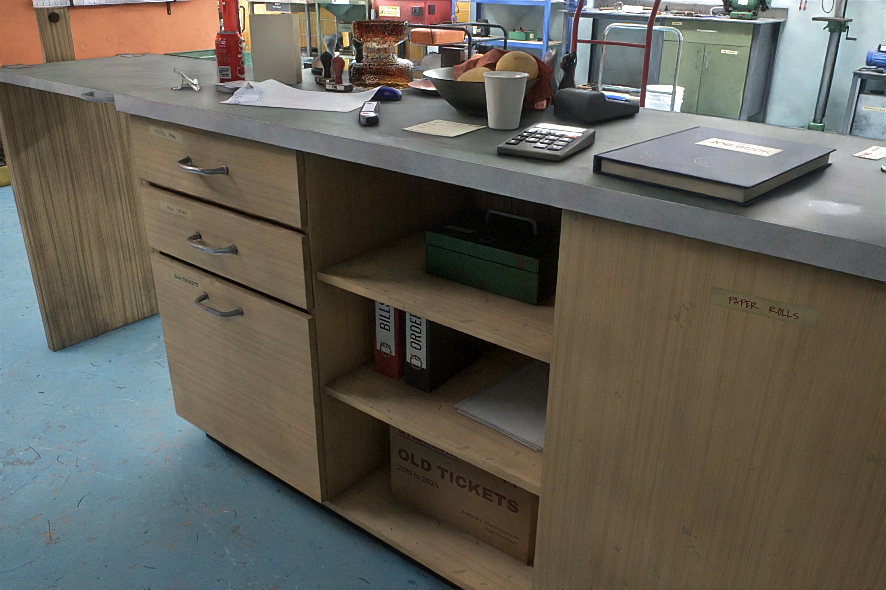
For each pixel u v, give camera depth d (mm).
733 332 918
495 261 1329
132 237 2617
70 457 1961
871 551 892
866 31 5700
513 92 1254
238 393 1732
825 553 931
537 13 7435
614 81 7154
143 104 1567
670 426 1019
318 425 1577
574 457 1146
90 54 5190
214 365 1762
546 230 1413
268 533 1710
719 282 910
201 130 1495
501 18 7711
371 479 1744
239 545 1673
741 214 857
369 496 1688
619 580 1167
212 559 1631
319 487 1638
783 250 830
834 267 801
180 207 1635
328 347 1534
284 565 1619
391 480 1669
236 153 1445
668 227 910
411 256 1526
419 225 1668
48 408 2177
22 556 1624
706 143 1090
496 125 1286
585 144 1149
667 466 1043
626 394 1049
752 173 933
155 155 1635
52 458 1955
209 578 1579
